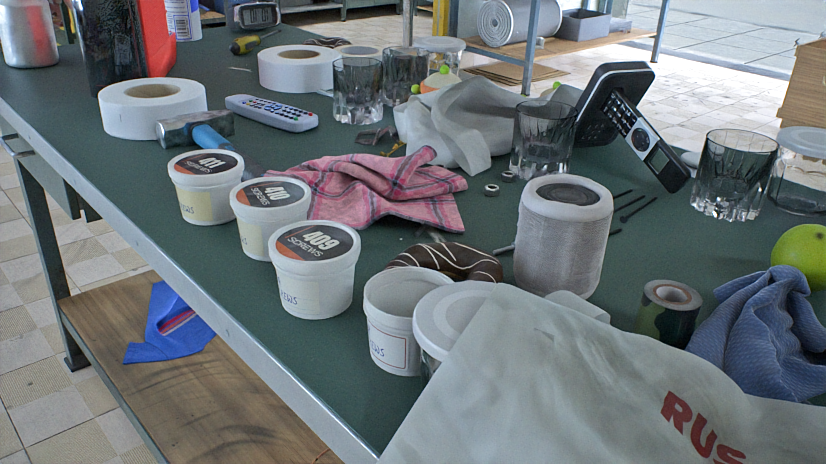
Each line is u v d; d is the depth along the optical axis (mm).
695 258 730
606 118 973
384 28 5757
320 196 823
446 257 664
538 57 4062
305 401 532
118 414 1599
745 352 525
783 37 5964
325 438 524
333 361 556
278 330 592
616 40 4561
